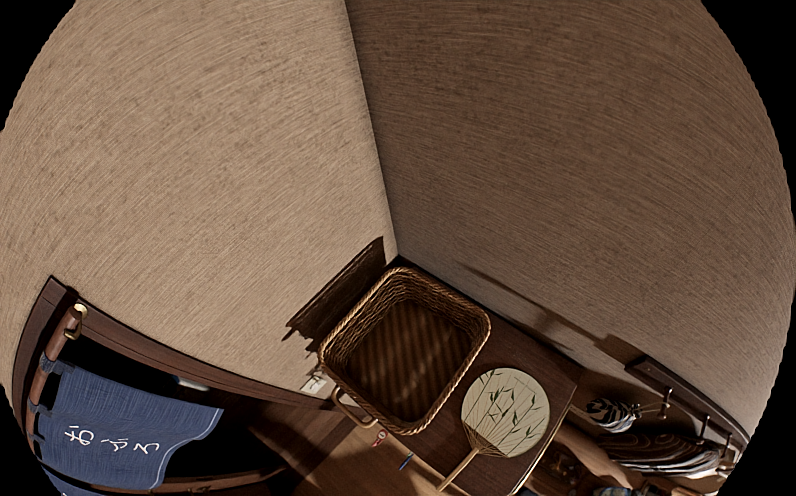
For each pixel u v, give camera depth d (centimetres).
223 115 27.8
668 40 9.8
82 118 14.0
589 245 33.6
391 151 50.7
